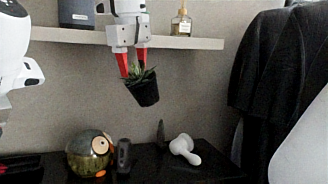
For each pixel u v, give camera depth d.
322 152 0.249
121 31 0.572
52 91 0.896
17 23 0.417
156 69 1.000
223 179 0.807
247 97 0.913
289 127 0.844
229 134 1.187
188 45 0.804
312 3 0.779
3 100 0.524
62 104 0.917
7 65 0.466
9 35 0.421
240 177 0.827
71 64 0.896
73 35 0.691
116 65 0.946
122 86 0.971
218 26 1.044
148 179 0.774
